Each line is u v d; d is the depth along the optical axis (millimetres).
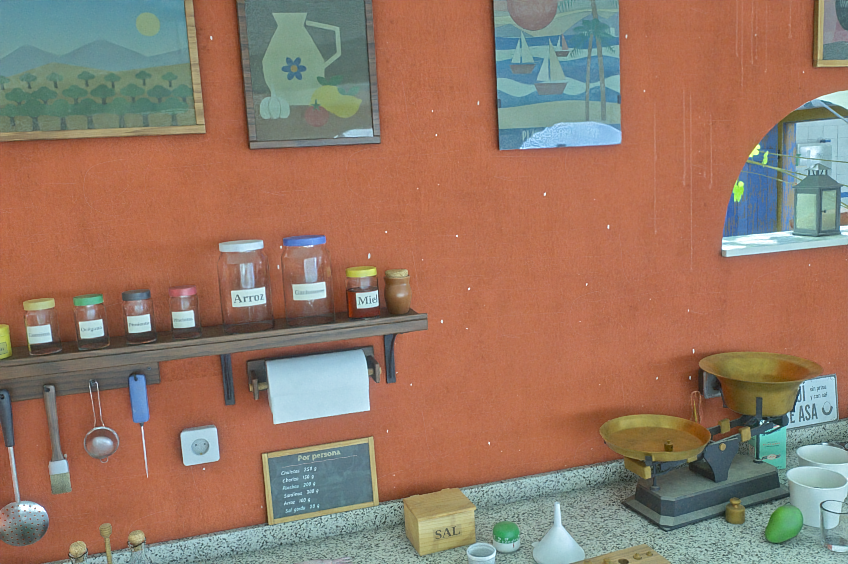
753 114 2034
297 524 1796
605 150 1922
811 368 1893
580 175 1911
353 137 1717
